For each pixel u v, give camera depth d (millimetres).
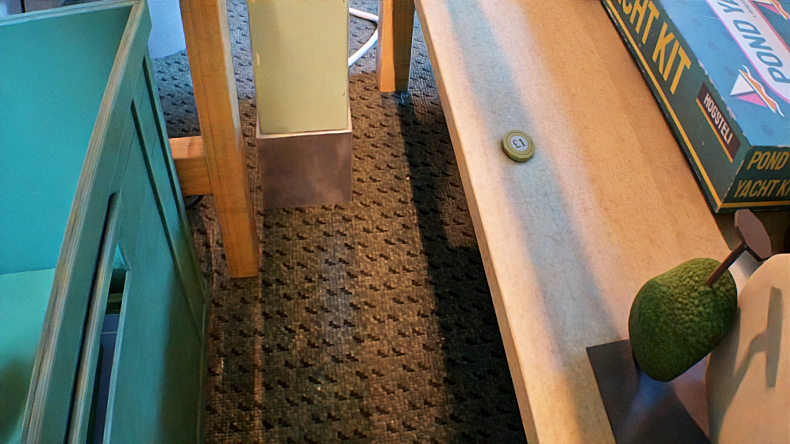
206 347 505
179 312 423
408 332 549
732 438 208
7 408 309
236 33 818
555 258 306
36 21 327
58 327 200
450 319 563
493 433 495
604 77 417
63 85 362
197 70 406
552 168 349
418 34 860
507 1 468
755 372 201
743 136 305
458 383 522
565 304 288
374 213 635
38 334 344
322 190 619
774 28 401
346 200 637
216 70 410
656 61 400
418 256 606
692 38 364
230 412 478
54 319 201
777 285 206
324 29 500
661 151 373
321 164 596
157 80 738
